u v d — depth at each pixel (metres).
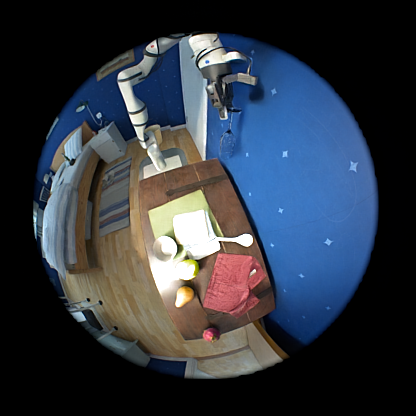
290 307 0.229
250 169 0.391
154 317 0.567
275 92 0.122
